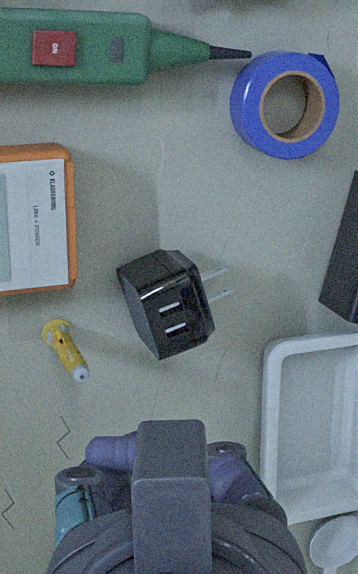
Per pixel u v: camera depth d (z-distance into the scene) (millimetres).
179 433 185
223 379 525
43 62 408
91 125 455
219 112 475
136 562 167
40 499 509
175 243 489
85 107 451
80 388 497
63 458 506
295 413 545
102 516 200
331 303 510
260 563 179
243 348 523
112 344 495
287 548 191
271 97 482
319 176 505
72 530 201
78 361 433
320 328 536
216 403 528
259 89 457
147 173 472
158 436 183
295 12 471
